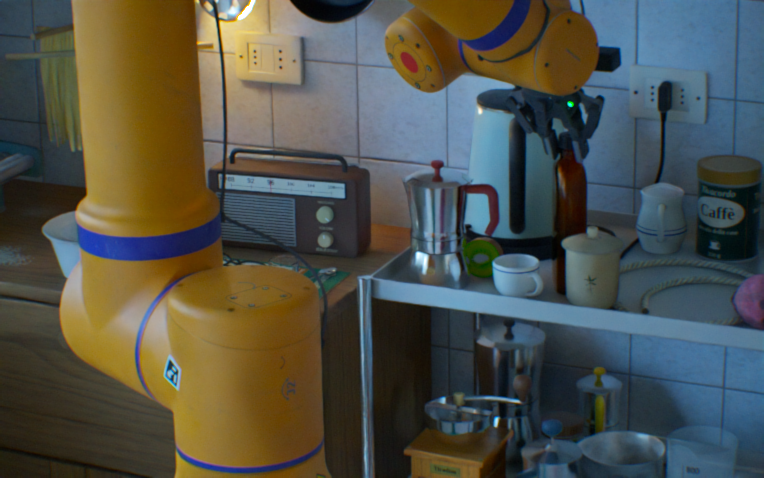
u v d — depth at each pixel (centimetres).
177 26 204.0
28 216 315.4
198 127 210.1
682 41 280.2
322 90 307.2
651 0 280.3
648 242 276.5
